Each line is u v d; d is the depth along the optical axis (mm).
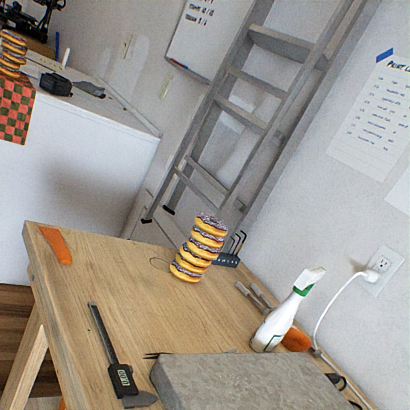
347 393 959
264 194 1294
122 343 739
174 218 1757
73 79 2195
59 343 698
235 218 1452
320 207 1173
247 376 750
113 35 2497
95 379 637
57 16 3503
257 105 1425
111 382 647
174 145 1819
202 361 726
